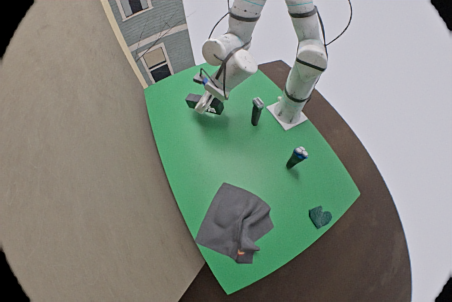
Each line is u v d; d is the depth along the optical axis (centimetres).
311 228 54.1
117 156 40.1
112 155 37.1
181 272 39.7
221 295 92.6
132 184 42.7
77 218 15.2
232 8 33.9
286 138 72.0
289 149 69.5
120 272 17.8
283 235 53.8
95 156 28.2
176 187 62.7
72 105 21.9
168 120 77.8
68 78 20.0
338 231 111.5
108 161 33.8
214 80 49.9
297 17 33.9
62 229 10.6
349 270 91.7
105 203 25.4
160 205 57.1
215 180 64.0
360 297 71.6
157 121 77.8
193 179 64.2
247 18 34.8
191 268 48.3
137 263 24.4
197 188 62.6
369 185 128.0
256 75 92.4
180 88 88.4
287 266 102.5
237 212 57.8
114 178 33.7
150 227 40.1
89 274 10.8
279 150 69.4
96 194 23.6
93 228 18.0
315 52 37.0
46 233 7.0
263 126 75.0
